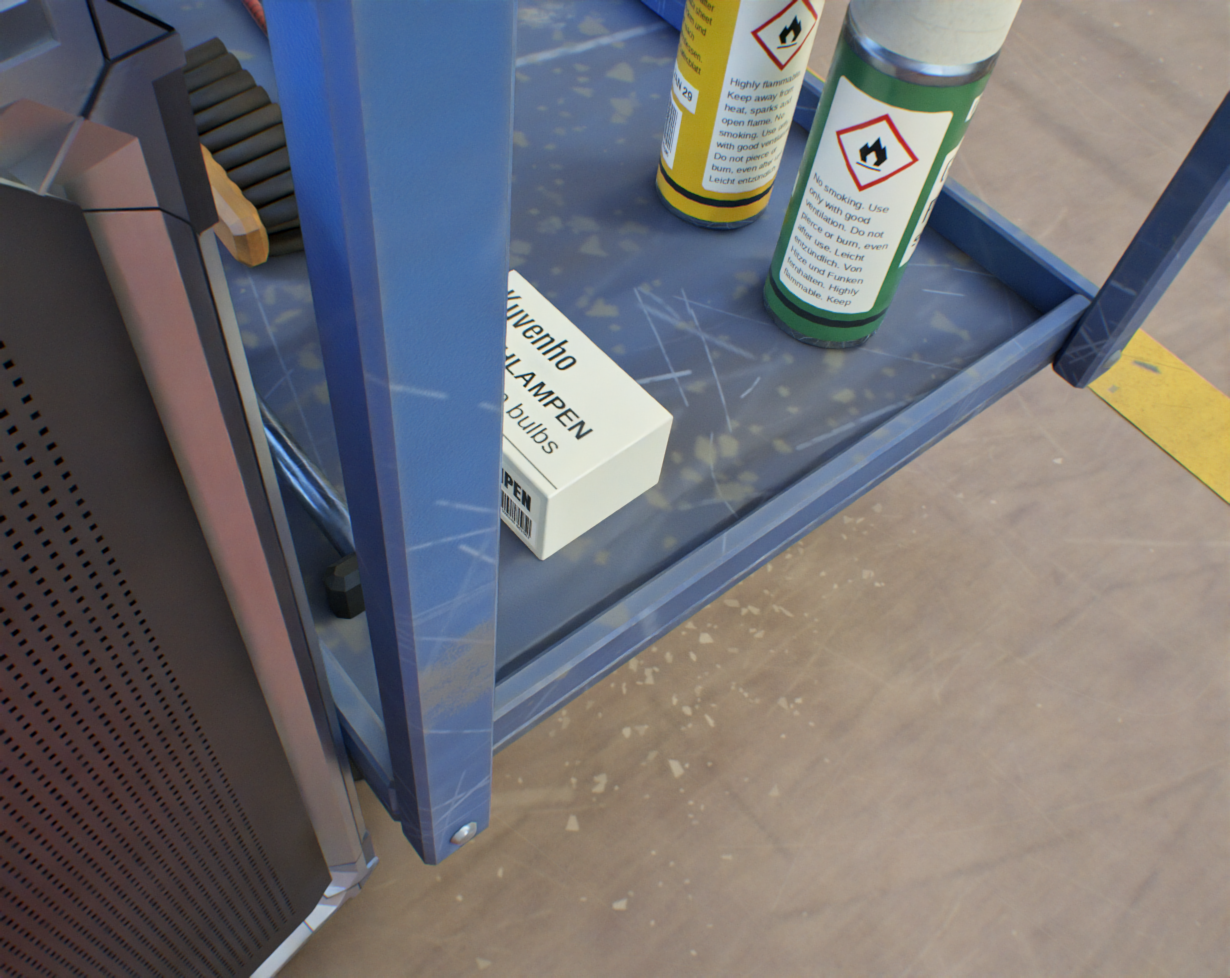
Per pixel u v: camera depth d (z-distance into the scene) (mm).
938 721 627
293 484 474
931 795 602
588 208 621
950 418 546
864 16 444
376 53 140
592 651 437
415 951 530
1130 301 543
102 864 316
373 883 546
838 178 496
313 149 156
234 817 370
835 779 601
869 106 463
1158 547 712
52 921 312
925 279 617
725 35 525
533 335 496
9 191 168
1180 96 1002
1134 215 900
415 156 156
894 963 550
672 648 635
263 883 429
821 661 641
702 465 528
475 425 217
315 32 137
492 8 147
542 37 708
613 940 542
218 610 286
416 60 144
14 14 150
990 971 553
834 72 474
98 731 274
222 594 283
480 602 278
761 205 620
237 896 415
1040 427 760
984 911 569
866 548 688
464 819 401
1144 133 965
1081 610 679
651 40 718
